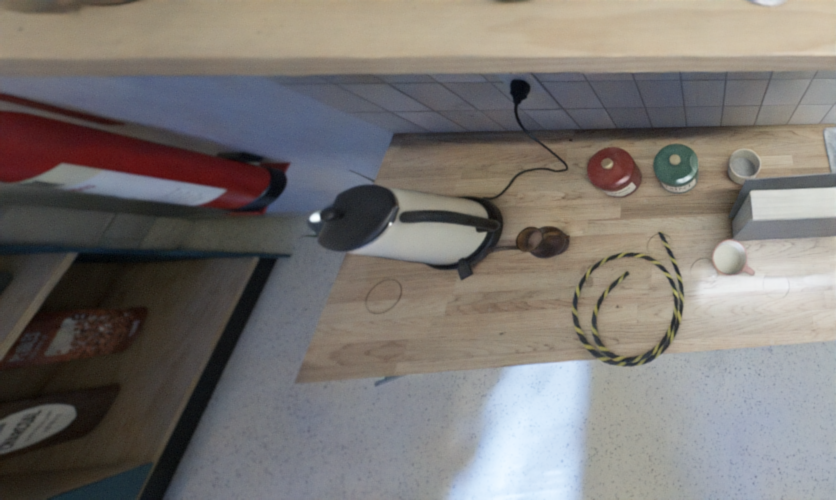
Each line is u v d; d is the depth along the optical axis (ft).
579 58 0.807
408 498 3.711
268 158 2.739
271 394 4.009
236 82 1.735
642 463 3.967
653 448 4.032
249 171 2.550
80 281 3.852
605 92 1.993
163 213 4.300
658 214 2.253
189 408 3.789
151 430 3.524
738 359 4.482
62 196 3.392
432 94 1.905
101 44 0.722
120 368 3.721
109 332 3.671
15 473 3.327
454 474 3.818
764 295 2.082
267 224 4.802
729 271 2.110
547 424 4.061
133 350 3.796
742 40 0.848
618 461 3.960
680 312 1.979
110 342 3.679
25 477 3.233
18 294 2.878
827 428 4.228
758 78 1.939
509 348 1.877
